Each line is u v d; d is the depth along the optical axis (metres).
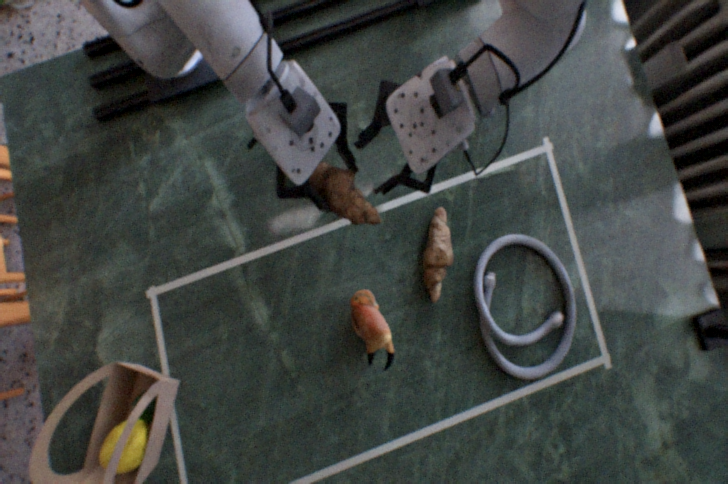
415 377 0.592
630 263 0.609
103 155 0.630
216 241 0.615
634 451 0.579
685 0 0.804
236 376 0.593
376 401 0.588
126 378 0.567
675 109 0.857
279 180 0.396
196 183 0.625
